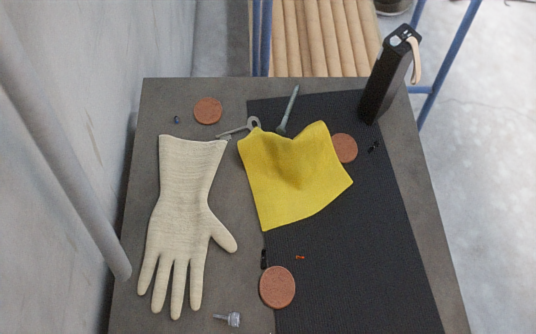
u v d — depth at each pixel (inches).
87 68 24.39
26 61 12.11
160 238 26.00
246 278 25.59
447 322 24.90
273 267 25.63
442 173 68.39
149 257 25.24
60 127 14.38
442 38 84.08
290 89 33.13
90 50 24.91
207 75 76.22
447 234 63.12
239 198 28.22
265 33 41.52
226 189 28.51
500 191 67.27
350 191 28.77
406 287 25.69
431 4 89.07
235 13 84.67
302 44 66.47
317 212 27.87
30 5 17.83
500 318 57.39
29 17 17.73
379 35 71.22
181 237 26.46
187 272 25.60
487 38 84.75
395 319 24.72
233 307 24.71
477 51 82.76
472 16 41.26
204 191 27.66
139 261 25.79
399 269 26.22
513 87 78.51
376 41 64.48
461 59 81.44
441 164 69.24
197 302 24.25
